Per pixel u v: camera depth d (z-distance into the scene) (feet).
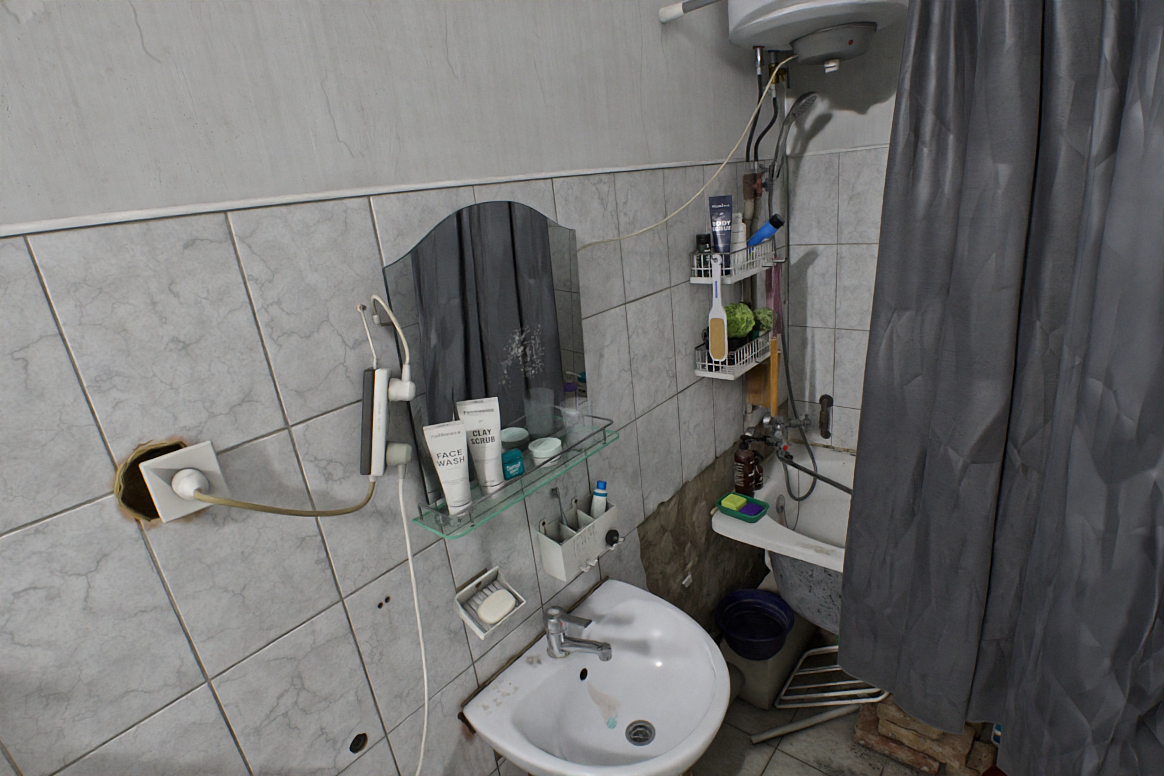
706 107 5.219
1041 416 3.824
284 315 2.632
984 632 4.507
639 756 3.797
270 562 2.727
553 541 4.080
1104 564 3.555
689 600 6.269
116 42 2.049
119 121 2.094
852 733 6.179
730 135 5.620
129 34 2.075
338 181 2.769
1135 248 3.098
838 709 6.392
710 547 6.489
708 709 3.575
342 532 2.998
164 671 2.426
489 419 3.349
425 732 3.439
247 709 2.723
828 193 6.483
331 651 3.034
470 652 3.826
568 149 3.941
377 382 2.850
